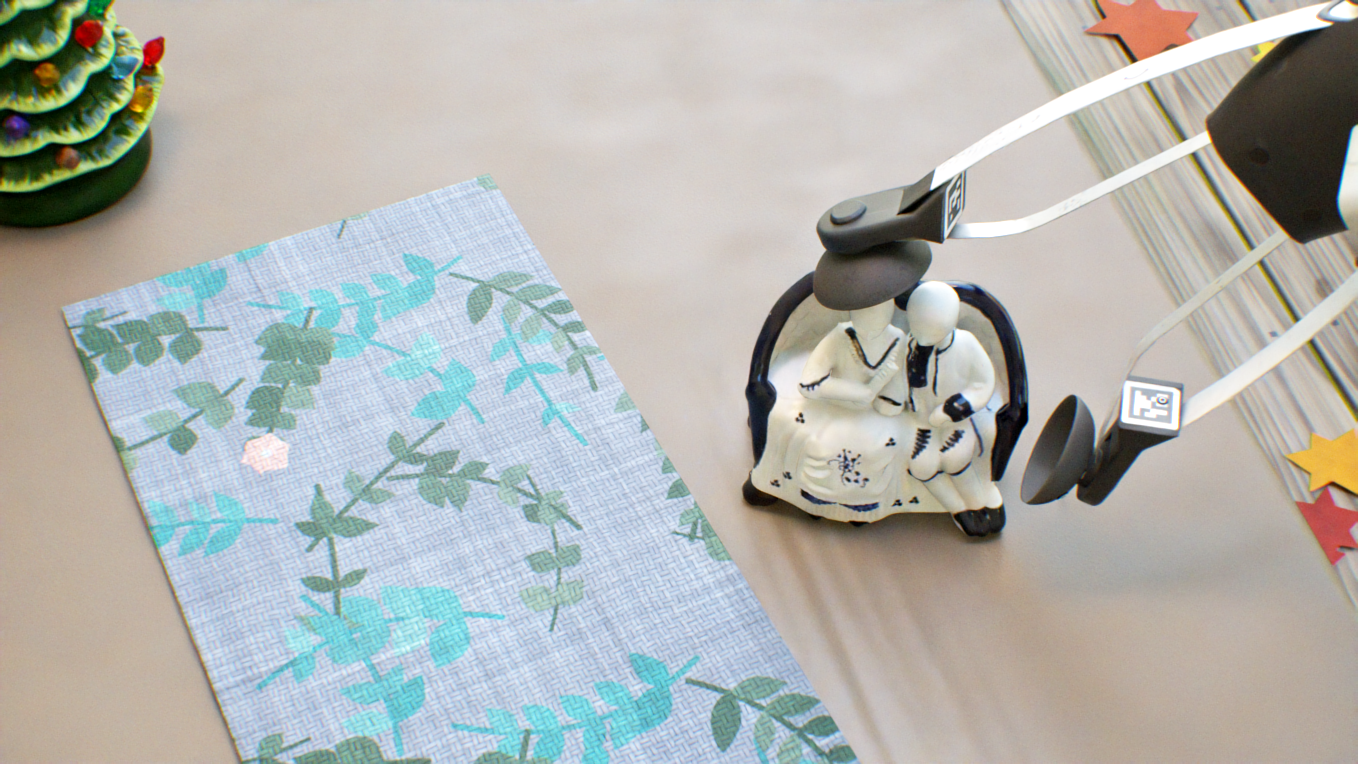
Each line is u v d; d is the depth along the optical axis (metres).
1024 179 0.797
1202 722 0.629
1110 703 0.632
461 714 0.618
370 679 0.625
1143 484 0.693
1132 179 0.561
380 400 0.703
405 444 0.690
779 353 0.655
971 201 0.788
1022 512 0.683
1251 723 0.629
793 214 0.779
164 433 0.689
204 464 0.680
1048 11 1.826
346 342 0.721
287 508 0.669
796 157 0.801
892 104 0.826
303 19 0.849
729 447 0.698
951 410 0.632
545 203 0.778
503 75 0.829
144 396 0.700
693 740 0.614
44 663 0.627
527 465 0.685
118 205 0.768
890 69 0.841
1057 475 0.616
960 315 0.644
